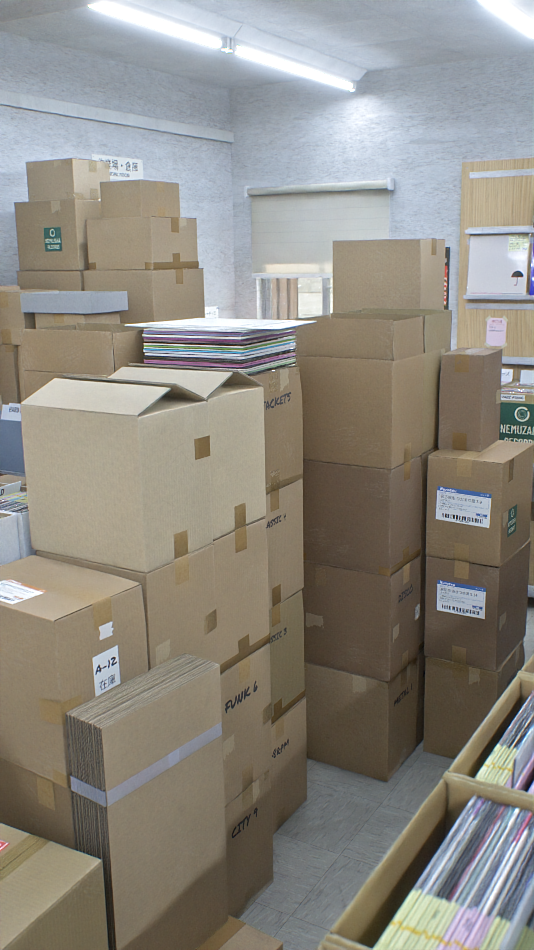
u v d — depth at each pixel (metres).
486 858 1.075
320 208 5.349
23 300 3.457
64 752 1.816
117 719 1.711
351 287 3.412
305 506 3.099
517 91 4.687
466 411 3.123
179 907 1.926
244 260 5.688
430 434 3.168
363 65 4.874
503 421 4.494
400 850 1.093
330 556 3.089
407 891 1.131
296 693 2.931
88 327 2.899
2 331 3.576
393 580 3.006
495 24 4.034
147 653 2.042
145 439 1.946
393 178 5.089
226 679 2.335
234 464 2.262
